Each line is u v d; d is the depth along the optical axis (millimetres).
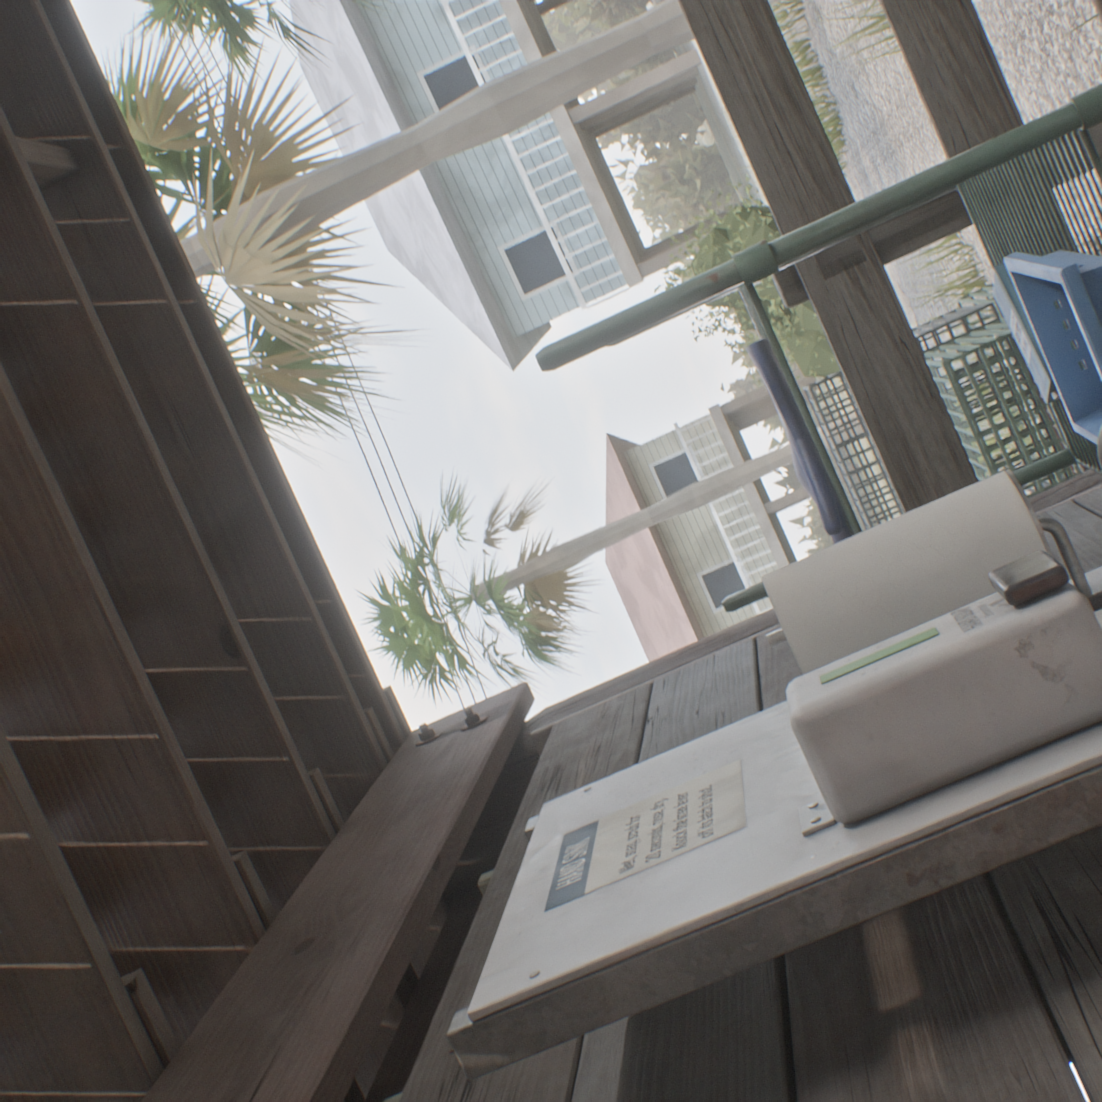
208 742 2579
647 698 2746
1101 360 1683
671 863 1311
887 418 3067
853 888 1155
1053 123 1592
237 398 3100
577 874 1393
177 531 2541
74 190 2900
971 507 1483
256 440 3106
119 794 2172
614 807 1548
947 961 1297
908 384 3056
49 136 2892
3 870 1764
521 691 3128
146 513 2542
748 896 1163
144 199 3068
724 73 3015
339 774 2992
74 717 2164
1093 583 1560
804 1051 1257
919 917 1401
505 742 2830
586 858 1426
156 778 2165
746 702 2407
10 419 2122
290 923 2185
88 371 2522
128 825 2176
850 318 3050
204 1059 1776
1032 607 1181
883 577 1481
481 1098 1443
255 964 2062
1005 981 1222
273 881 2598
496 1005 1186
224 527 2953
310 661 2970
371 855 2358
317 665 2970
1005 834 1141
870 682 1191
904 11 2976
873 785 1195
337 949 1962
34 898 1765
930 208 3043
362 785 2991
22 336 2523
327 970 1895
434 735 3045
